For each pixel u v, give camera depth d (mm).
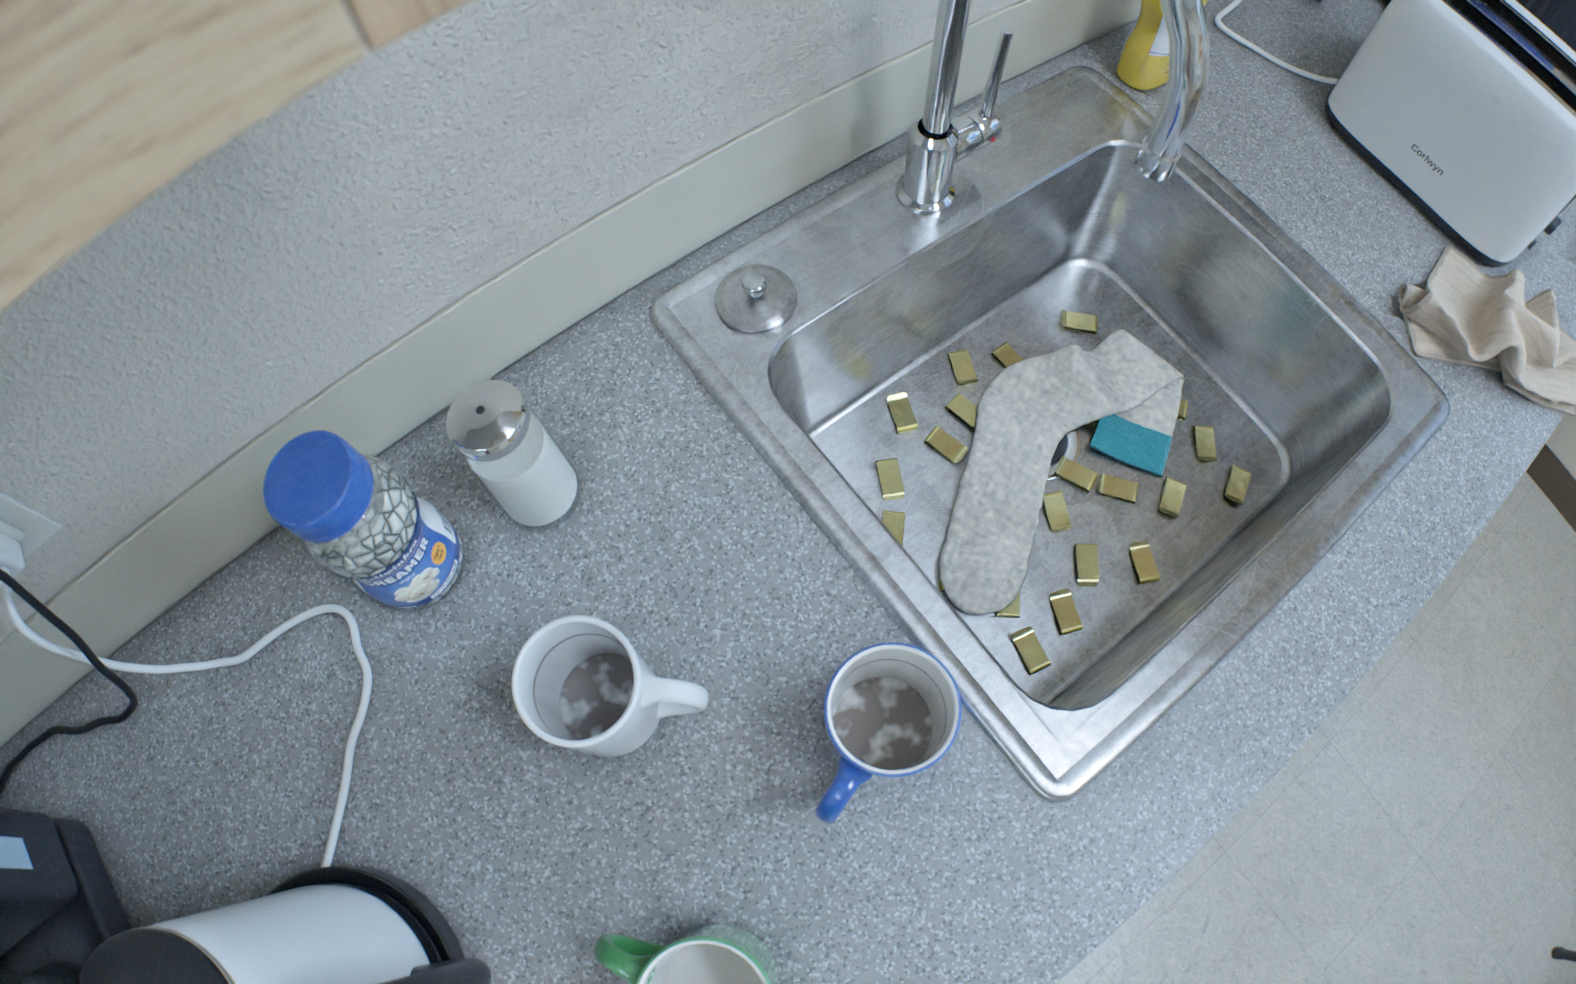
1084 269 923
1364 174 771
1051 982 517
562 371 682
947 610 608
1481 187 674
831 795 485
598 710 578
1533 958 1264
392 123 442
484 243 567
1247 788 560
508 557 625
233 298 457
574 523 635
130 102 95
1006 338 889
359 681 590
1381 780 1411
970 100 793
